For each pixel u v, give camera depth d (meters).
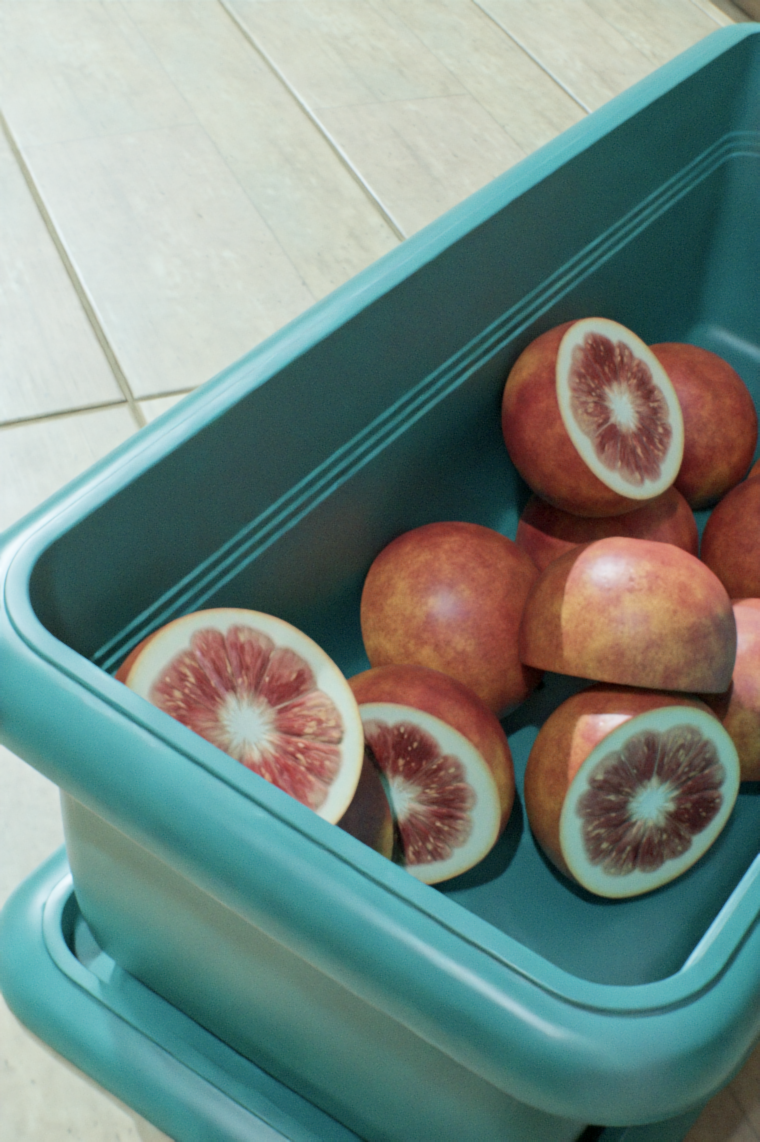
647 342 0.703
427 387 0.533
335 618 0.551
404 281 0.484
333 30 0.963
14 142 0.835
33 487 0.644
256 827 0.338
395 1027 0.381
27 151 0.827
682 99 0.615
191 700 0.413
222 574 0.469
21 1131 0.449
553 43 0.985
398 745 0.486
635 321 0.680
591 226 0.595
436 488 0.575
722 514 0.597
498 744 0.490
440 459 0.566
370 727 0.486
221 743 0.412
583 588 0.497
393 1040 0.385
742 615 0.550
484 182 0.849
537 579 0.523
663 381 0.587
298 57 0.932
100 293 0.742
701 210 0.689
